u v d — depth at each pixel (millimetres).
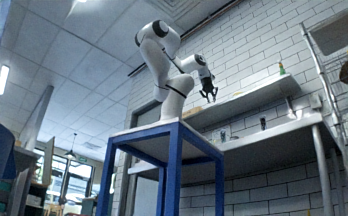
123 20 2956
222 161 1113
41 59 3727
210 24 2859
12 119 6215
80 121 5889
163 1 2632
